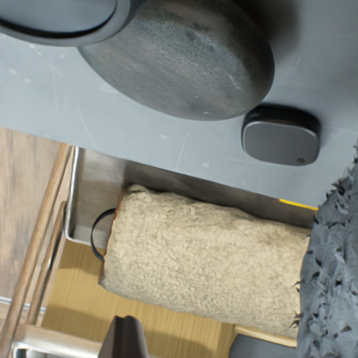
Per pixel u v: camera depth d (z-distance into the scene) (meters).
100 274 1.817
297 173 0.544
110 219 2.042
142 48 0.429
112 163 1.855
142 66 0.440
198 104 0.455
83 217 2.058
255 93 0.445
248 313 1.814
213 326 2.298
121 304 2.290
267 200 1.853
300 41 0.452
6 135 2.121
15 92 0.533
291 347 2.323
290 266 1.796
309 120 0.494
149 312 2.291
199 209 1.833
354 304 0.342
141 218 1.796
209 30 0.418
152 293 1.812
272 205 1.865
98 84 0.512
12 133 2.109
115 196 1.957
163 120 0.527
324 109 0.491
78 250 2.334
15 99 0.539
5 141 2.142
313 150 0.506
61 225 2.054
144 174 1.865
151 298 1.827
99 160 1.855
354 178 0.343
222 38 0.421
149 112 0.523
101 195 1.965
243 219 1.829
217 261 1.785
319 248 0.420
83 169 1.894
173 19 0.416
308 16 0.437
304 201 0.566
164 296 1.815
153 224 1.795
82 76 0.509
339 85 0.472
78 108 0.534
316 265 0.421
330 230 0.389
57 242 2.037
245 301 1.799
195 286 1.799
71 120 0.545
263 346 2.348
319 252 0.420
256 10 0.440
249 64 0.431
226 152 0.540
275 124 0.494
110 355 0.110
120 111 0.528
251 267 1.791
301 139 0.500
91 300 2.285
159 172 1.848
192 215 1.818
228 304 1.806
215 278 1.789
